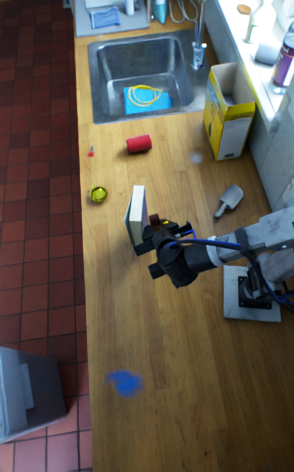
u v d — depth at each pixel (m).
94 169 1.107
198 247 0.576
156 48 1.450
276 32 1.041
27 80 2.685
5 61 2.811
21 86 2.654
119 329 0.861
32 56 2.824
